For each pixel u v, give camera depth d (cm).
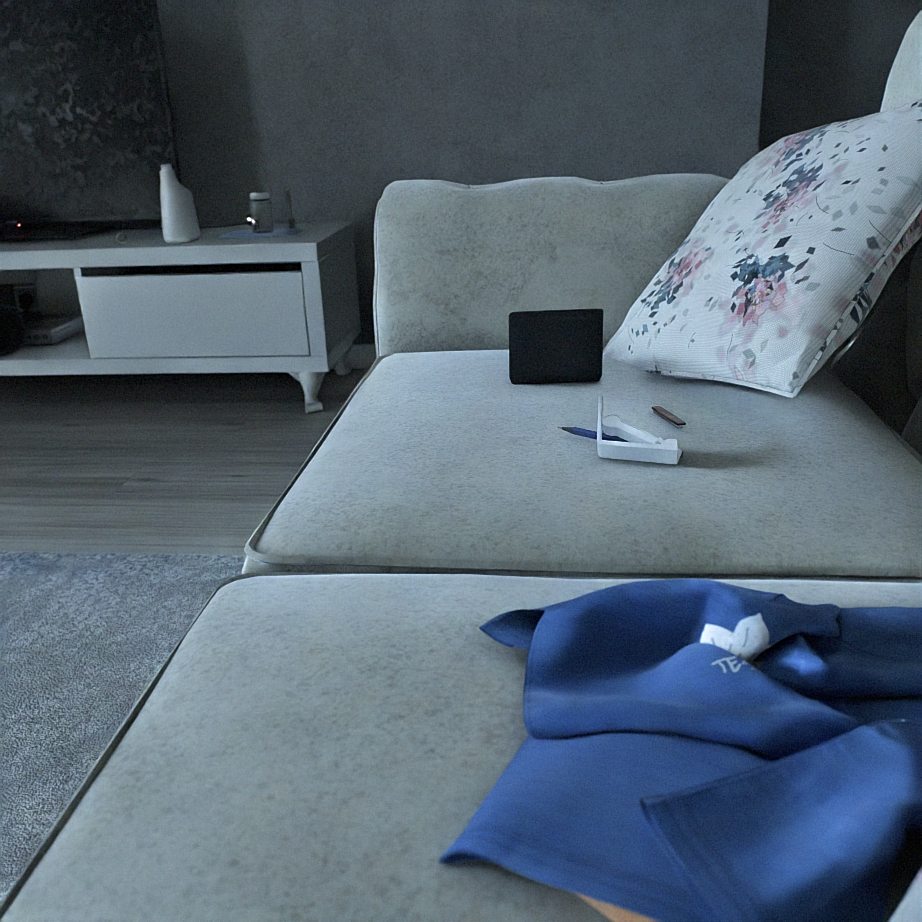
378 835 41.6
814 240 90.3
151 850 41.7
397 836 41.4
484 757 46.2
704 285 102.7
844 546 69.0
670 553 69.5
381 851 40.7
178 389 266.2
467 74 246.8
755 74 226.0
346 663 54.9
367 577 66.2
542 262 130.0
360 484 81.5
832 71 242.7
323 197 263.2
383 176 259.4
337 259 243.1
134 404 253.6
